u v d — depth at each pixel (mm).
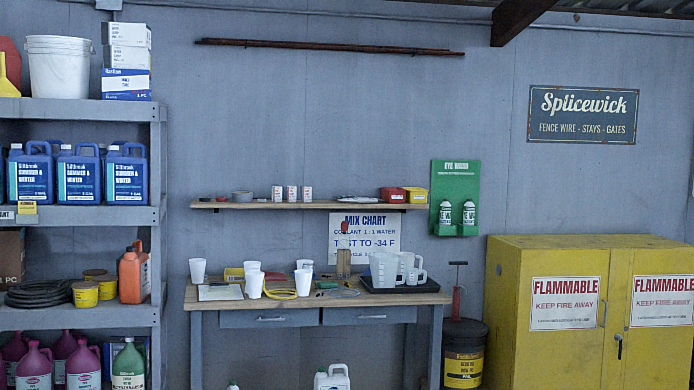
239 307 3228
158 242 3121
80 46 3003
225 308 3216
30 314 3015
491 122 3952
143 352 3228
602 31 3999
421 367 4056
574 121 4049
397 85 3819
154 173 3080
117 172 3036
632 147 4146
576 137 4064
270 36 3653
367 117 3809
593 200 4139
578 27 3959
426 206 3728
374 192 3869
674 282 3786
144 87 3012
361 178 3845
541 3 3297
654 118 4150
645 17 4057
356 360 3972
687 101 4179
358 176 3840
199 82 3612
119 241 3633
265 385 3885
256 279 3261
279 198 3624
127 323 3101
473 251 4029
